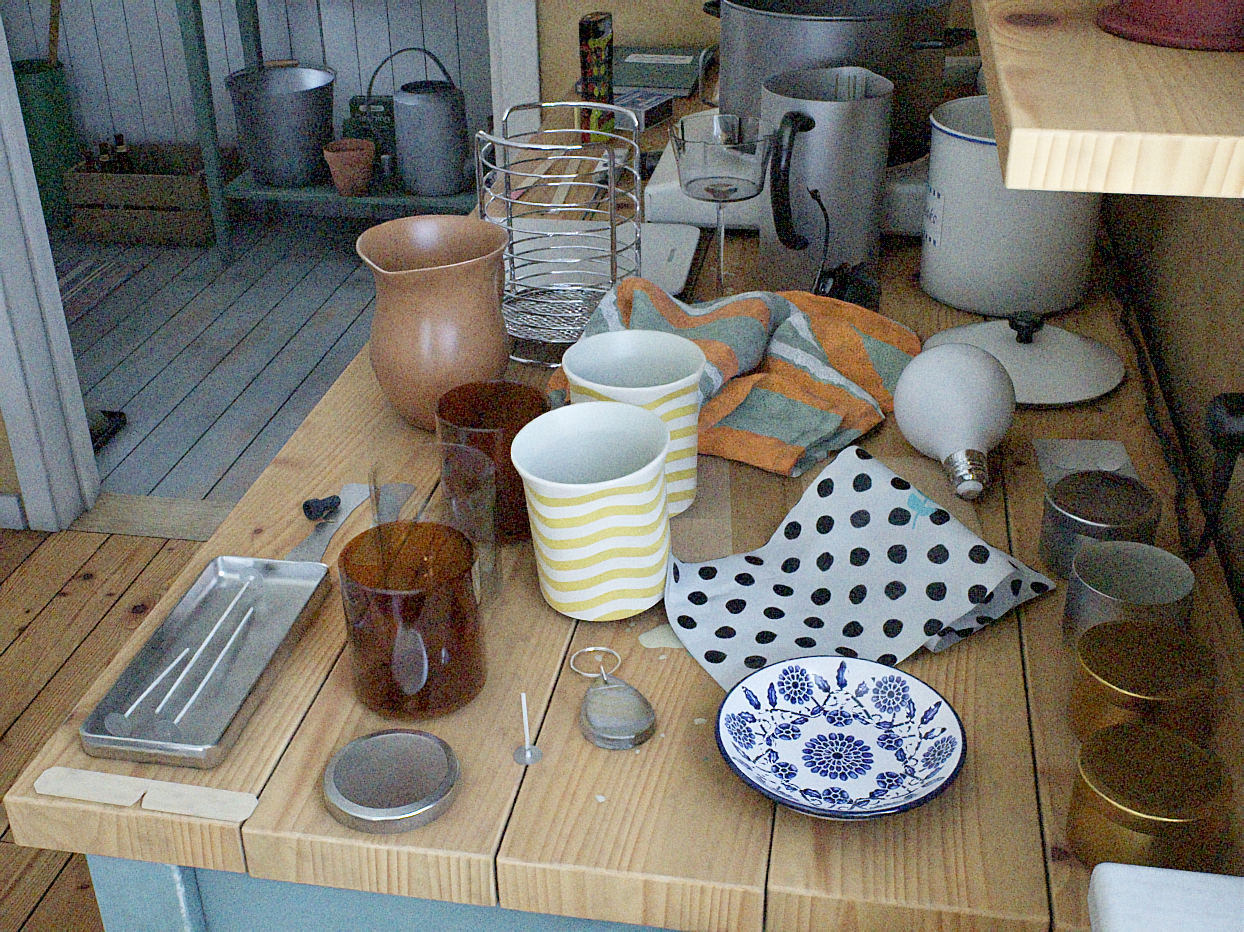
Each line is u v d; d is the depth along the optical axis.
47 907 1.856
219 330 3.483
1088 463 0.985
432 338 0.986
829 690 0.748
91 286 3.725
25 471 2.615
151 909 0.732
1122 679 0.701
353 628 0.831
